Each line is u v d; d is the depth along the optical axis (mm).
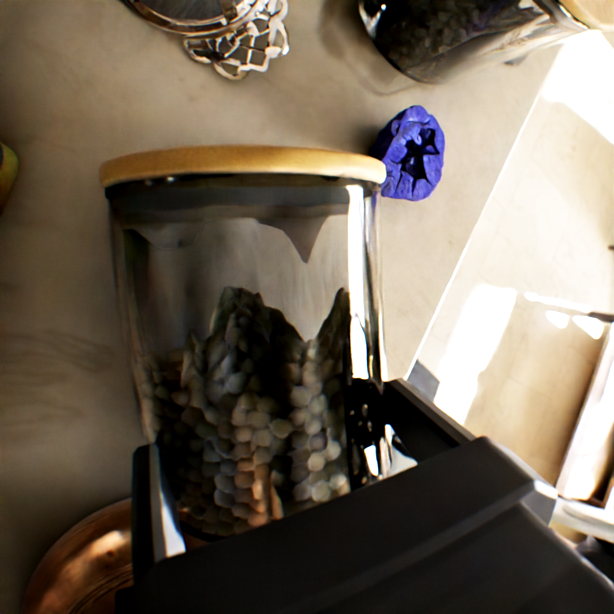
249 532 77
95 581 98
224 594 63
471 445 116
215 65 169
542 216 1855
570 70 1949
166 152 92
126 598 69
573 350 2127
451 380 1537
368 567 75
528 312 1833
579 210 2070
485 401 1679
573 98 1978
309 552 76
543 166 1837
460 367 1565
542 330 1918
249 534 77
